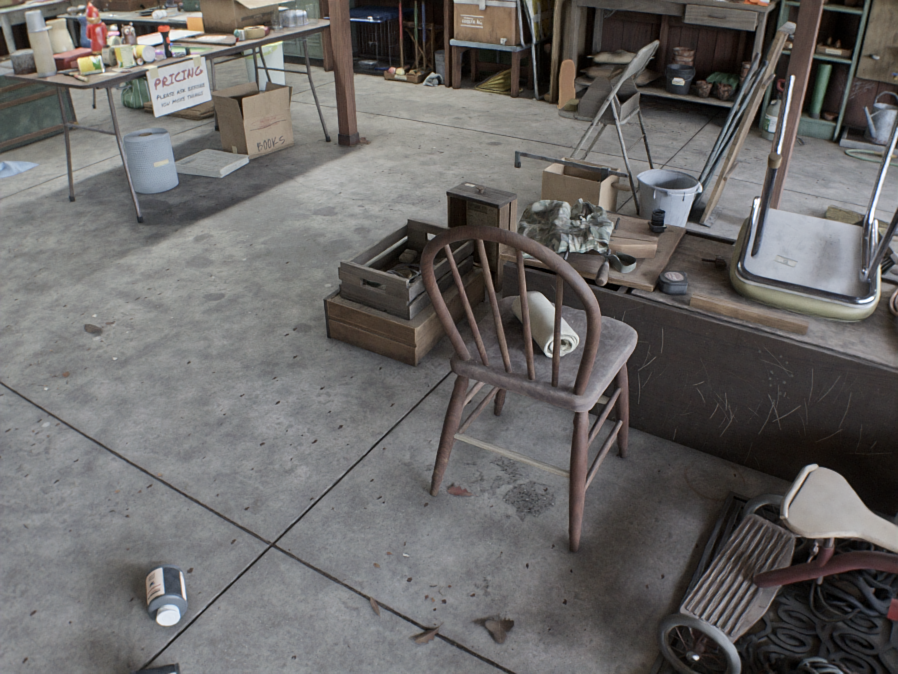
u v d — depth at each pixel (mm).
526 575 1686
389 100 5433
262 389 2311
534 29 5190
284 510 1861
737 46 5094
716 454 2029
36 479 1938
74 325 2648
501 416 2197
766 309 1877
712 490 1920
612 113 3361
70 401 2247
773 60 2985
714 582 1494
